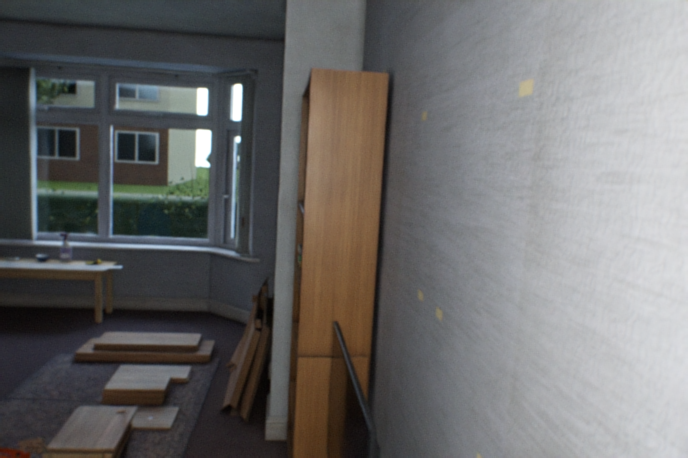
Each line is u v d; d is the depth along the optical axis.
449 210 1.287
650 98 0.598
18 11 4.144
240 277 5.013
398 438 1.693
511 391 0.915
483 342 1.046
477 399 1.064
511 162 0.954
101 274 4.734
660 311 0.569
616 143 0.657
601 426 0.662
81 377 3.604
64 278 4.698
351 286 2.075
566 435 0.740
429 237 1.445
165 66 4.829
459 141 1.235
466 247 1.162
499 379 0.965
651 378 0.578
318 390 2.087
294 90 2.764
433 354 1.365
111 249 5.146
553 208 0.802
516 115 0.941
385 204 2.051
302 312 2.067
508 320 0.939
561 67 0.794
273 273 4.948
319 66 2.762
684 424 0.529
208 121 5.211
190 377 3.712
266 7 3.675
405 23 1.837
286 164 2.807
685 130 0.544
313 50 2.749
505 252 0.963
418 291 1.531
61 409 3.151
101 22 4.378
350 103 1.987
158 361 3.943
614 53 0.667
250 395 3.155
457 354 1.189
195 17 4.056
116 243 5.261
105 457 2.517
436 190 1.399
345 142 2.003
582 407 0.705
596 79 0.704
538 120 0.860
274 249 4.922
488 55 1.081
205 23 4.229
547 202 0.820
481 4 1.130
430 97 1.491
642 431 0.588
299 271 2.532
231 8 3.749
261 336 3.171
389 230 1.959
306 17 2.725
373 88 1.990
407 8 1.816
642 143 0.609
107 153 5.146
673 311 0.551
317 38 2.744
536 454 0.820
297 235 2.815
